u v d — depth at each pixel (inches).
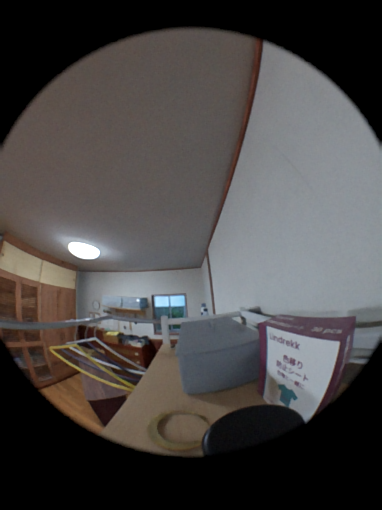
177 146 13.80
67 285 57.91
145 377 5.18
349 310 2.10
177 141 13.07
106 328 70.02
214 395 3.40
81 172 13.29
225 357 4.80
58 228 25.07
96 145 10.41
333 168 2.95
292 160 6.11
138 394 3.16
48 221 20.53
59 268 53.09
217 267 37.22
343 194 2.82
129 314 77.35
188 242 46.54
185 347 5.70
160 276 91.41
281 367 2.29
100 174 15.14
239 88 5.82
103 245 41.56
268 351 3.43
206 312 33.53
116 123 8.71
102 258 57.22
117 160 13.88
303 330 2.30
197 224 34.69
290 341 2.46
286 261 8.78
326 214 4.40
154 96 6.81
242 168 14.70
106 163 13.71
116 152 12.61
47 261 42.70
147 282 89.34
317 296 5.00
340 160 2.22
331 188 3.58
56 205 17.08
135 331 73.26
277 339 3.15
